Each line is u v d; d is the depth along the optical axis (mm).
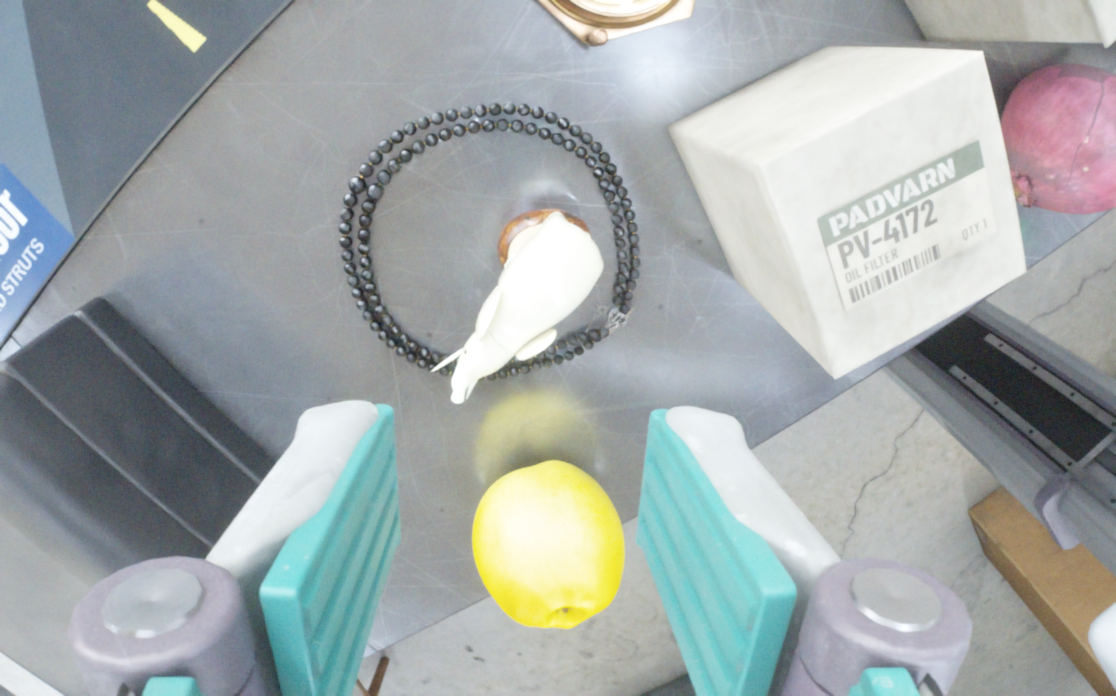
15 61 221
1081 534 493
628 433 335
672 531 80
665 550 83
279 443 322
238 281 281
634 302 301
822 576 54
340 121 253
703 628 67
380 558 84
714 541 65
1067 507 505
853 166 173
